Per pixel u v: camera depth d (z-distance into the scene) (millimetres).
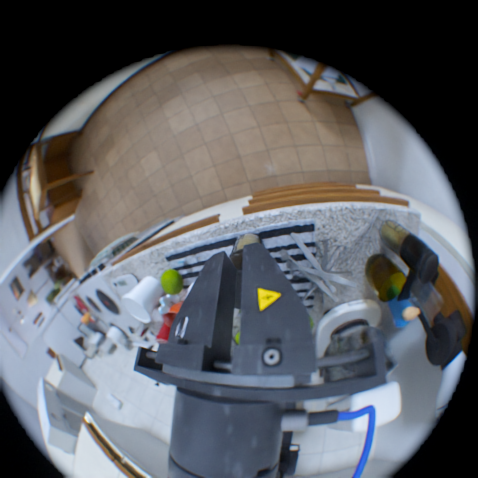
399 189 307
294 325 61
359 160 482
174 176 907
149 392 624
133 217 1213
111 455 125
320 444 255
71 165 661
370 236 190
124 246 644
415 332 157
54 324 725
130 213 1183
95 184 935
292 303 66
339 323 320
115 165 808
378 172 418
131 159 784
